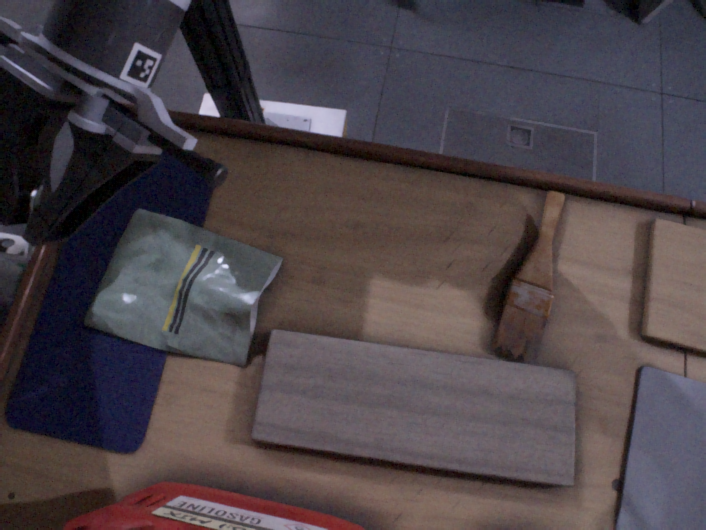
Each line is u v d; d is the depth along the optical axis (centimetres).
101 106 22.2
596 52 174.6
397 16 182.6
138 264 54.8
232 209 57.2
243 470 48.8
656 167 160.6
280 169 58.7
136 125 23.0
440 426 48.1
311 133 58.3
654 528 46.4
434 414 48.5
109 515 34.0
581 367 51.4
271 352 50.5
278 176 58.4
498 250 55.4
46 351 52.3
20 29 23.8
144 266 54.7
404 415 48.5
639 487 47.5
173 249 54.7
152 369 51.6
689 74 171.6
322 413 48.6
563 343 52.2
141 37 21.9
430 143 164.0
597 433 49.4
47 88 23.3
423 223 56.4
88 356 52.1
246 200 57.5
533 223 56.3
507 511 47.4
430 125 166.0
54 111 24.1
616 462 48.5
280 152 59.4
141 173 25.5
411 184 57.9
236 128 58.8
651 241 54.8
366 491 48.1
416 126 166.0
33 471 48.9
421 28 178.3
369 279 54.5
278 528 38.9
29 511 47.7
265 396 49.2
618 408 50.1
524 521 47.1
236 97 81.9
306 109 113.9
